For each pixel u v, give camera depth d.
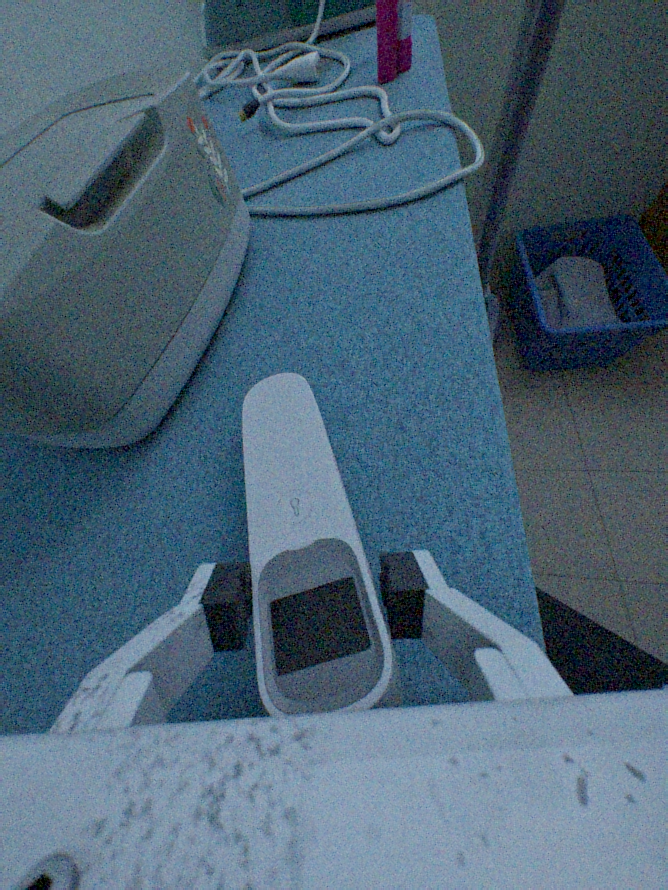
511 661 0.059
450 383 0.155
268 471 0.121
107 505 0.168
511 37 0.682
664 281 0.839
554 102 0.767
